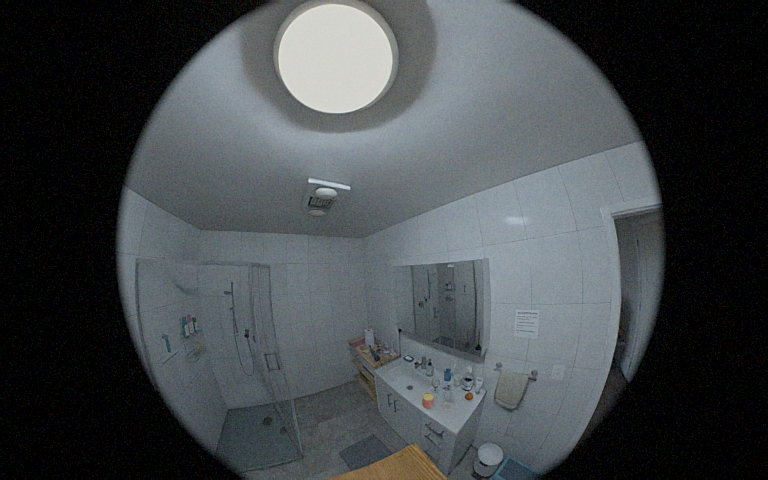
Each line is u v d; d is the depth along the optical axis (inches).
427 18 4.19
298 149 18.64
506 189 30.91
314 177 27.04
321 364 65.65
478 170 27.11
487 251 35.60
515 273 29.34
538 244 25.16
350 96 10.01
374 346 70.13
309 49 4.96
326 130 16.34
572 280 18.54
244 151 15.19
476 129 16.58
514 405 19.91
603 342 10.55
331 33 4.25
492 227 34.52
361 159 23.78
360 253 92.48
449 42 6.02
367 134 18.23
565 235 20.18
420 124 16.73
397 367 49.51
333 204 38.99
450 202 44.94
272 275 60.31
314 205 39.48
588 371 11.10
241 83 6.28
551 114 10.11
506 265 31.31
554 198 21.65
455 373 38.81
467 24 4.08
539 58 4.54
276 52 4.84
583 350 13.57
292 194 32.00
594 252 15.02
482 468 14.03
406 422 31.59
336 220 55.99
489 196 34.85
